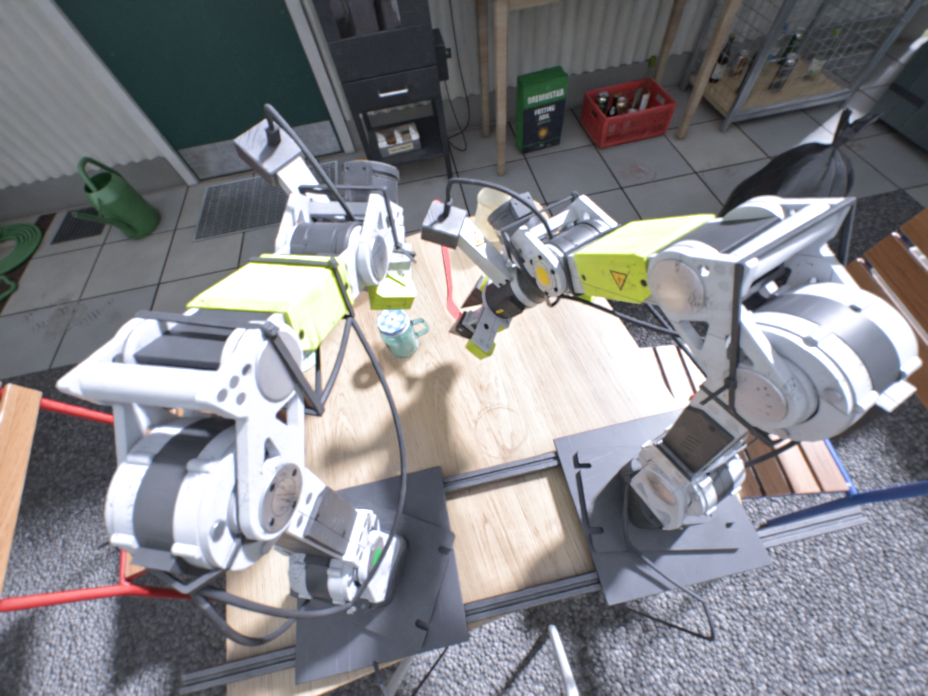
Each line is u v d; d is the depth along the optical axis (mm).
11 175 2046
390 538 326
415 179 2098
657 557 455
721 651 987
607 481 495
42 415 1532
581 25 1974
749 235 209
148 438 196
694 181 1895
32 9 1552
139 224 1996
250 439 182
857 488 1149
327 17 1380
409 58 1537
